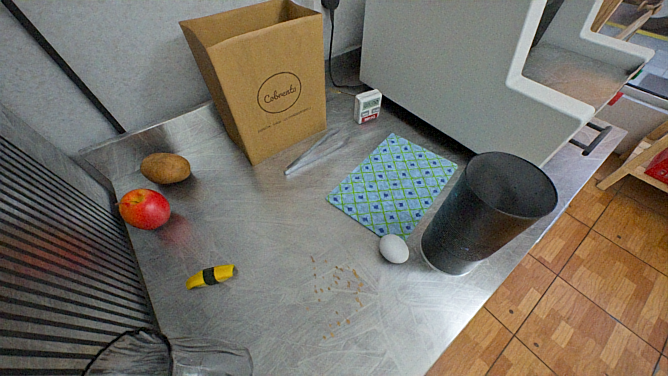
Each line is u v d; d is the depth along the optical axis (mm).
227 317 387
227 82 418
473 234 316
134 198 441
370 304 398
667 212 1544
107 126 524
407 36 555
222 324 382
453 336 371
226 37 479
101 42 439
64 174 413
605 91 489
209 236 470
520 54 426
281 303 399
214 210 504
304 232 474
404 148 602
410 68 591
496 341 1139
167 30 485
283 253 449
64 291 271
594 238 1442
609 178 1588
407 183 538
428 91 584
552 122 423
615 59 544
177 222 488
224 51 388
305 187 539
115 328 309
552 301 1240
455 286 414
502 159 327
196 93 593
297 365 351
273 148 586
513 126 476
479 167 344
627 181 1691
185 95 580
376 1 572
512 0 384
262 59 437
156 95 544
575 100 421
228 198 522
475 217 297
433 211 501
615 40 555
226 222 488
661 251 1393
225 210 504
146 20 458
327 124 664
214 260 442
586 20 549
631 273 1321
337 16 696
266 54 435
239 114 470
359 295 406
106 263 373
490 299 1246
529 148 473
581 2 541
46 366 208
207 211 503
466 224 315
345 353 359
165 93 552
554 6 549
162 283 419
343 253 449
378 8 577
